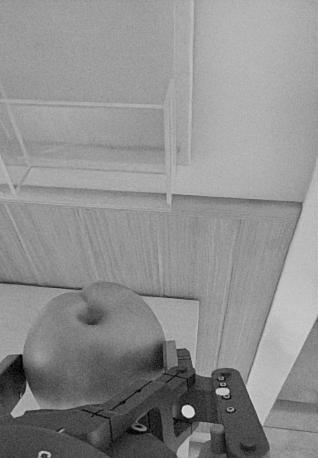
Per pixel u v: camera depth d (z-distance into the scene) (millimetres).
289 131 386
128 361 190
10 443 82
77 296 213
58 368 181
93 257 567
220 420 134
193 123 393
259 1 306
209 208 460
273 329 640
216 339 701
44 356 184
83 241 540
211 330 680
